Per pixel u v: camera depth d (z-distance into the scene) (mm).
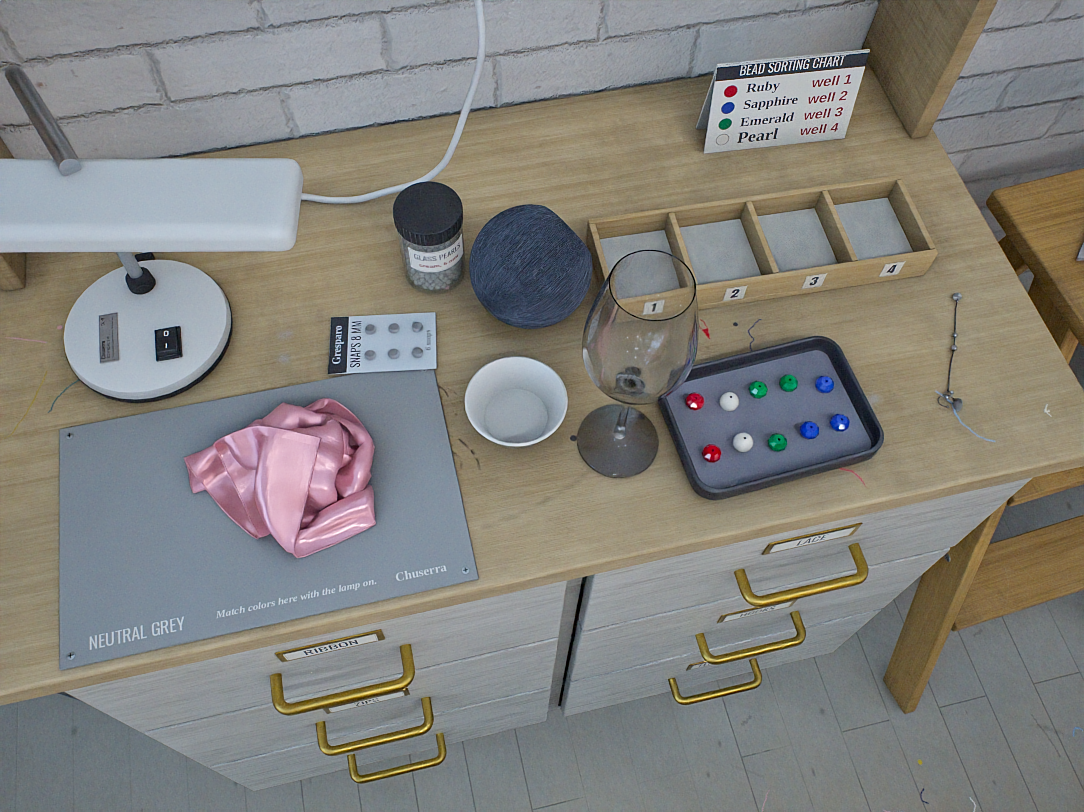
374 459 805
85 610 739
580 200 947
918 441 828
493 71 969
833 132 986
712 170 970
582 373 853
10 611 740
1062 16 1092
